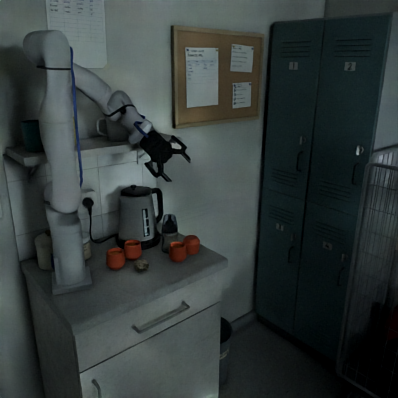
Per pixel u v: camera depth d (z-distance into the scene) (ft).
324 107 5.852
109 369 3.932
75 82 3.711
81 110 4.618
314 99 5.955
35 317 4.648
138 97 5.079
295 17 6.721
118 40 4.704
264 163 6.990
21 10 3.930
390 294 7.010
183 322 4.501
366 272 6.413
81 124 4.661
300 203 6.552
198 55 5.471
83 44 4.427
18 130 4.207
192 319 4.594
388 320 6.446
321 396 6.330
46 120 3.397
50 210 3.834
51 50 3.208
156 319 4.197
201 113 5.783
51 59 3.230
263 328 7.977
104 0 4.467
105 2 4.481
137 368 4.192
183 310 4.256
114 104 4.141
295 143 6.385
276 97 6.497
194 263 4.536
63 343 3.894
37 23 4.060
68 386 4.106
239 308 7.797
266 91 6.706
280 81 6.372
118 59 4.766
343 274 6.188
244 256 7.480
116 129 4.451
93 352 3.744
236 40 5.881
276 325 7.784
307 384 6.574
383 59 5.054
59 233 3.771
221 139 6.277
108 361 3.897
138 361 4.176
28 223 4.500
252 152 6.868
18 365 4.897
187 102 5.549
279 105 6.482
